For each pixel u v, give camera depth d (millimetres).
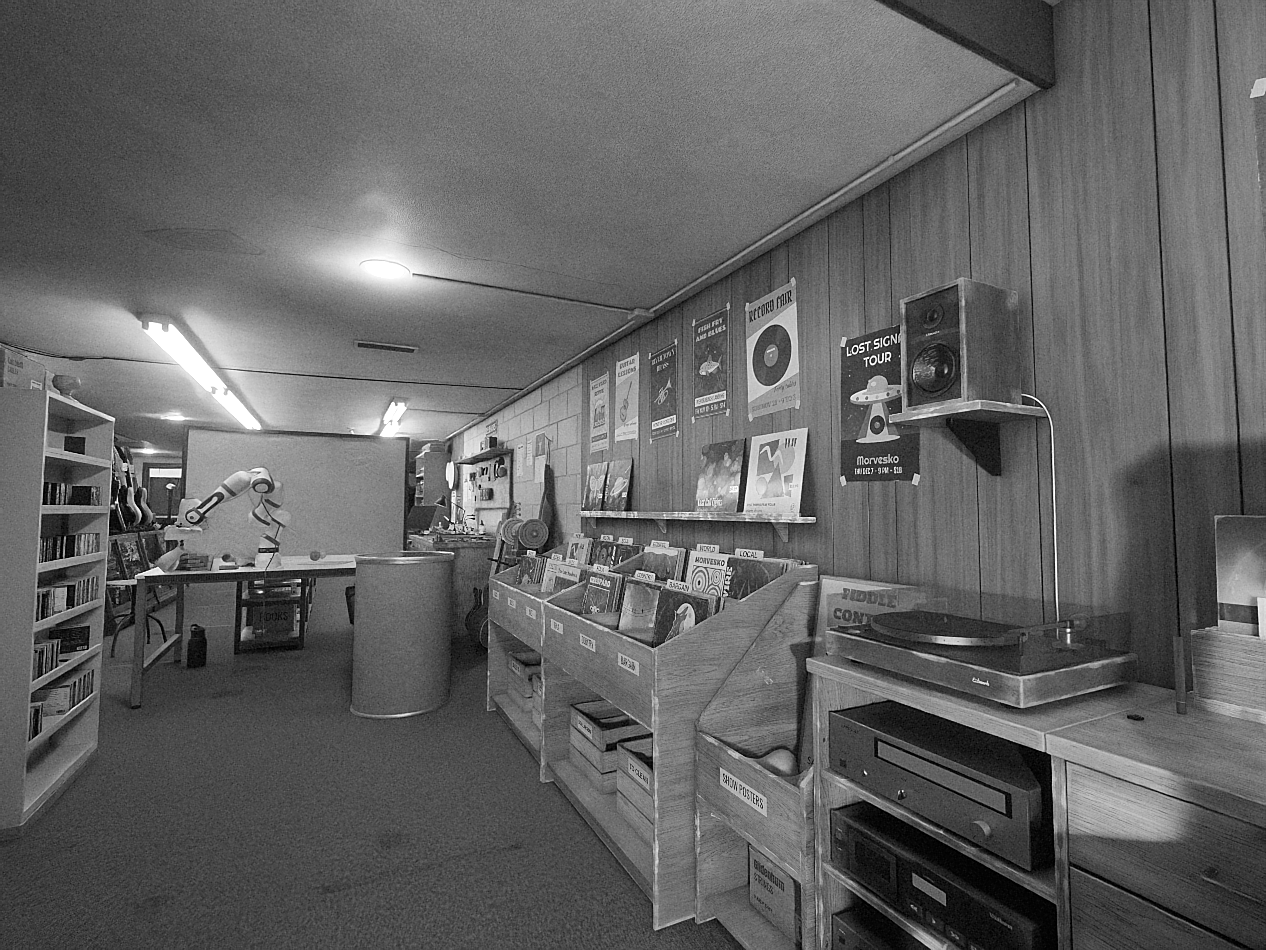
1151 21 1248
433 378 4643
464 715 3509
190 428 4833
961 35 1265
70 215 2074
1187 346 1180
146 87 1443
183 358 3842
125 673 4390
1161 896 795
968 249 1597
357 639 3558
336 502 5322
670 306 2989
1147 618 1225
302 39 1295
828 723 1371
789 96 1470
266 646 5069
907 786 1158
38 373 2533
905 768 1161
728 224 2130
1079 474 1344
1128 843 829
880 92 1455
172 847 2135
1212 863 750
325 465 5296
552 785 2621
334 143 1663
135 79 1416
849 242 1972
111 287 2747
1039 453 1422
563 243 2284
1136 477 1248
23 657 2226
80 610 2670
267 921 1753
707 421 2695
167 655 4932
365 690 3491
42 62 1363
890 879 1183
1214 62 1155
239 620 4990
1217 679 1009
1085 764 866
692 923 1748
